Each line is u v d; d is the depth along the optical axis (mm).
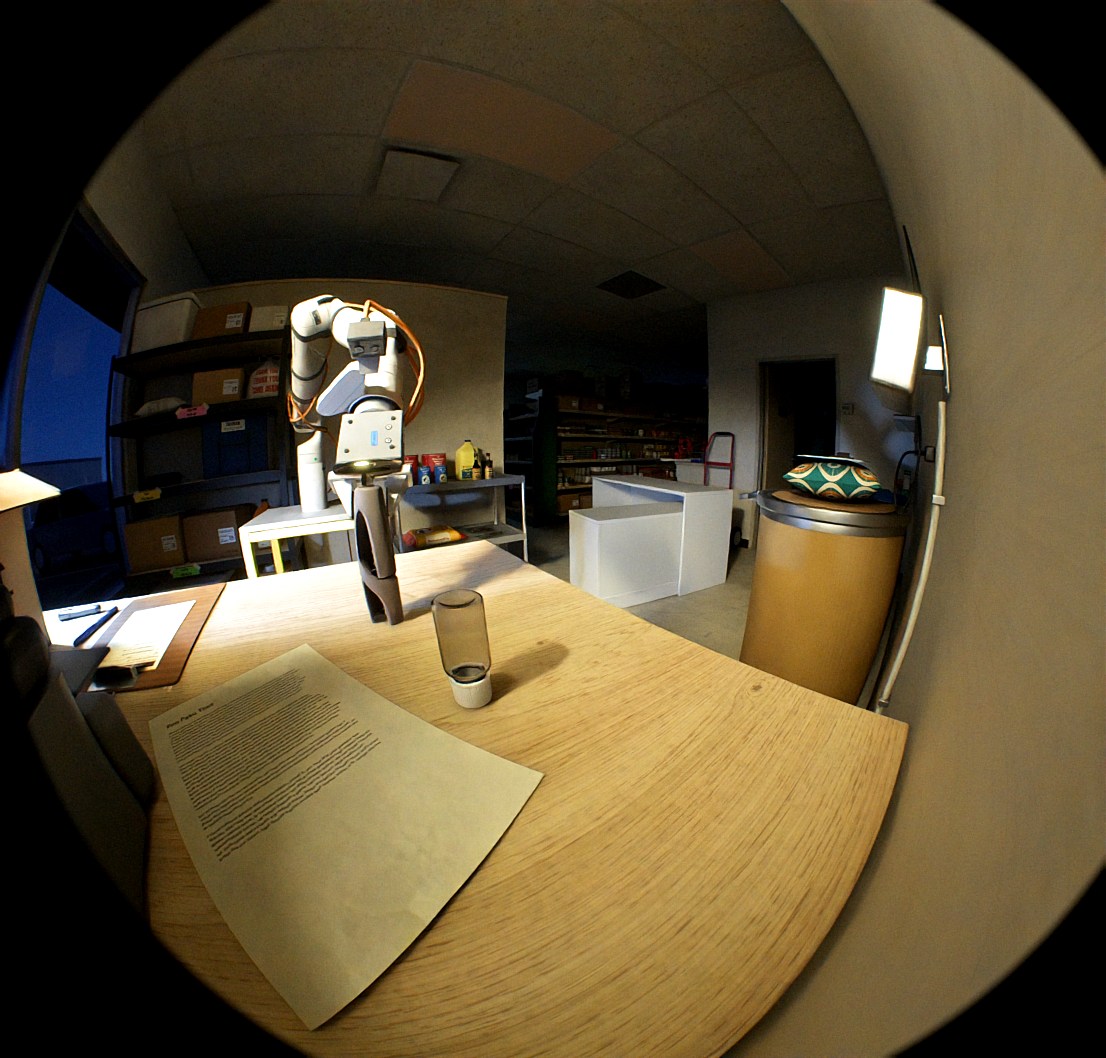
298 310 457
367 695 225
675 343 5411
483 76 641
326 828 102
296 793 115
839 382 2672
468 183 1482
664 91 798
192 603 274
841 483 942
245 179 607
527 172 1456
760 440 3459
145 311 473
